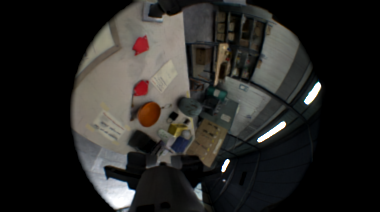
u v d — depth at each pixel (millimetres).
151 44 198
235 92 3586
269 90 2376
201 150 2608
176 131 553
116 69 141
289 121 2300
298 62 784
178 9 78
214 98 3711
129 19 68
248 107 3688
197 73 1864
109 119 173
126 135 263
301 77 963
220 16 1200
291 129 2368
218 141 2777
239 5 563
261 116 3476
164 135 446
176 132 559
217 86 3968
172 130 557
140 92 256
